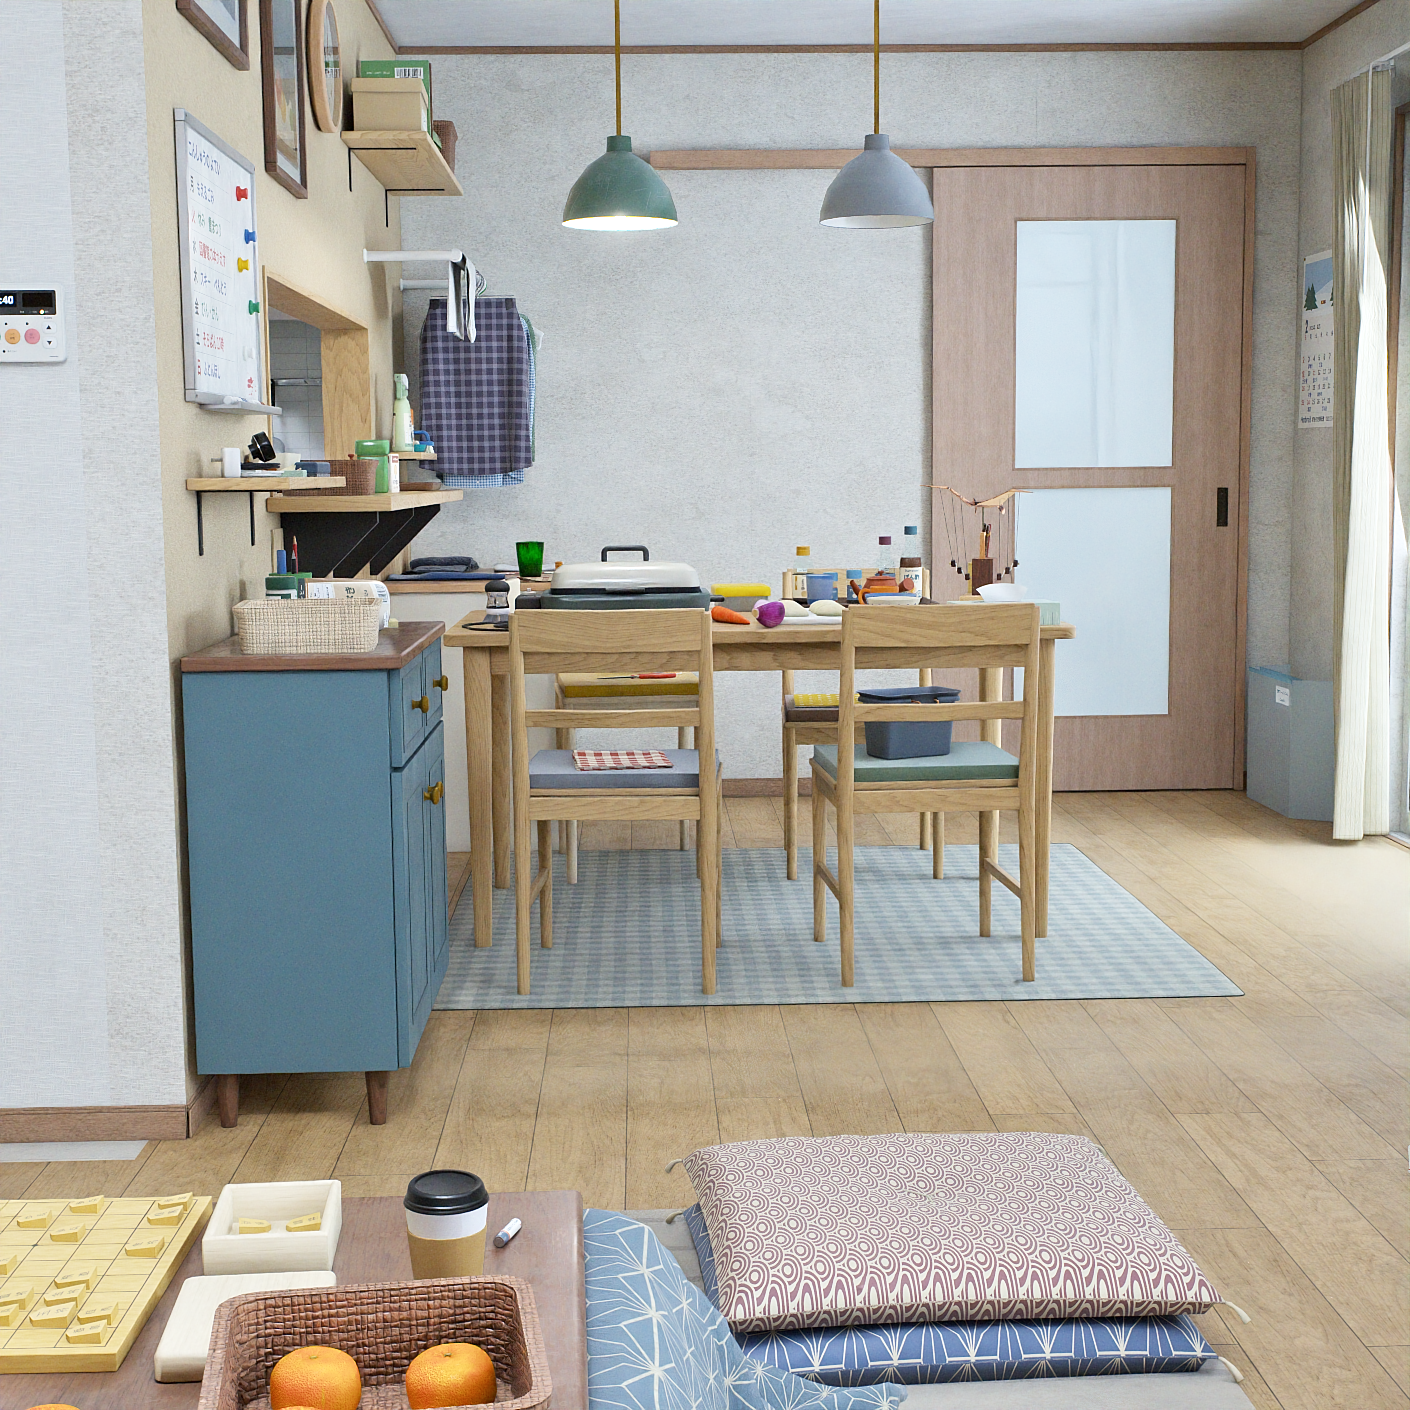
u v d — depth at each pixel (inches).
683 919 193.29
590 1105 137.29
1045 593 264.97
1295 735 244.90
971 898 201.29
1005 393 261.44
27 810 128.78
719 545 264.23
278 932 130.73
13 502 126.63
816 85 258.15
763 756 267.47
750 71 257.71
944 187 258.33
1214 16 243.84
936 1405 92.56
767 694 266.58
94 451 126.43
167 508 128.32
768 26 246.44
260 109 162.41
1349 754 226.13
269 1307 57.88
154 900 129.66
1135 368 262.09
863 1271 94.44
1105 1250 96.11
